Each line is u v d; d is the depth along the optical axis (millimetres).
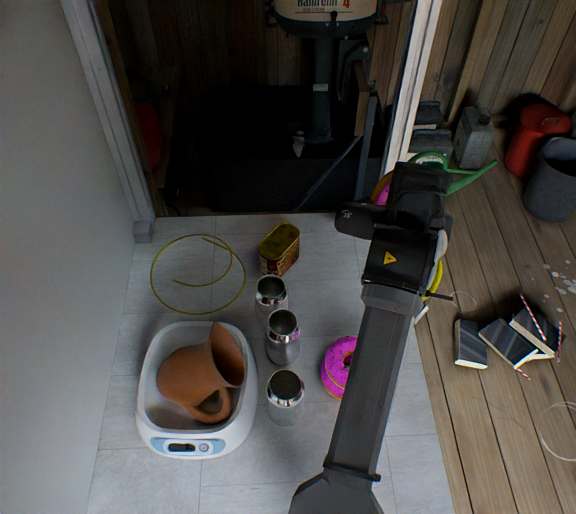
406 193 499
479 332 1984
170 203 2485
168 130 2163
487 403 1890
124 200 1136
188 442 889
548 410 1877
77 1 816
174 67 2450
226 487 884
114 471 898
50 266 750
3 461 606
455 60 2591
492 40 2517
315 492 437
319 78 2149
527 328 1930
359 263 1184
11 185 645
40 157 728
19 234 661
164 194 2485
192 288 1135
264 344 1053
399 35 2474
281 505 868
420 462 914
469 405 1883
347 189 2355
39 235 718
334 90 2513
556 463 1762
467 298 2171
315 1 1797
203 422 920
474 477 1729
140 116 1945
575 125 2756
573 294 2191
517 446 1795
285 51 2509
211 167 2209
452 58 2582
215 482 889
